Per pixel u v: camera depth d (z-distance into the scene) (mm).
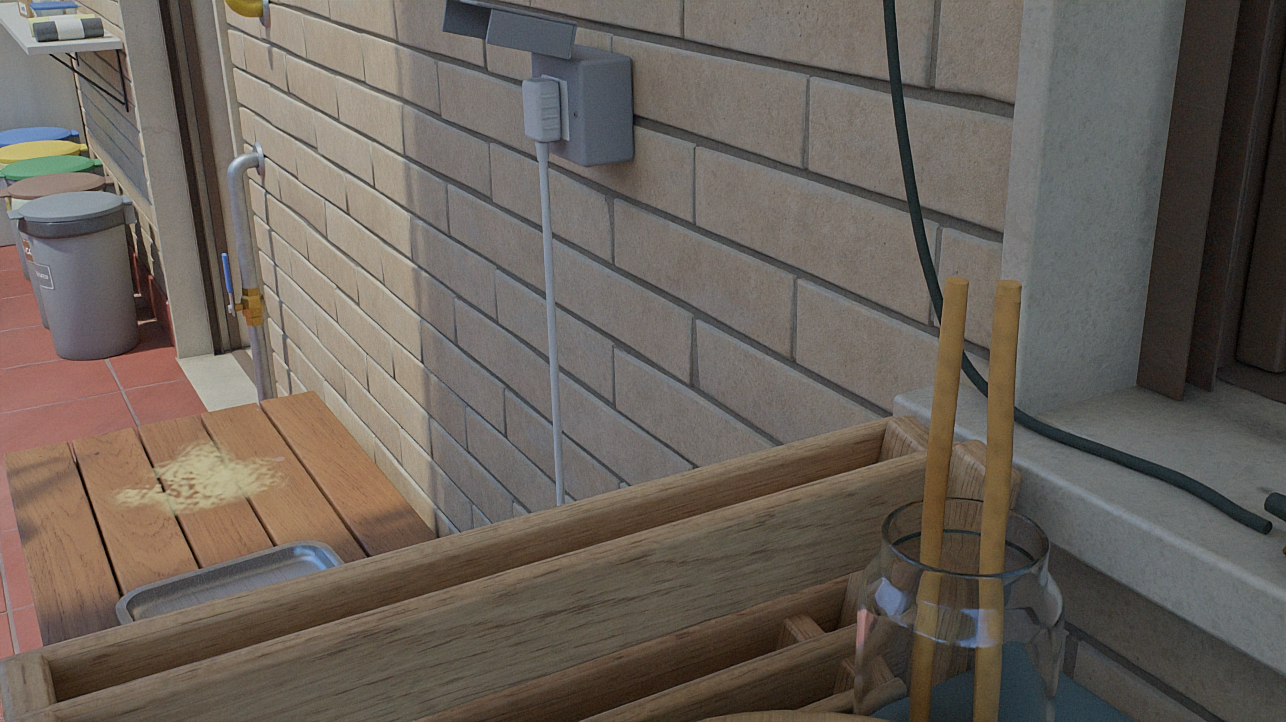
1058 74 598
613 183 1036
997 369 499
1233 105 638
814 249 809
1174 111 641
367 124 1595
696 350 973
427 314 1531
